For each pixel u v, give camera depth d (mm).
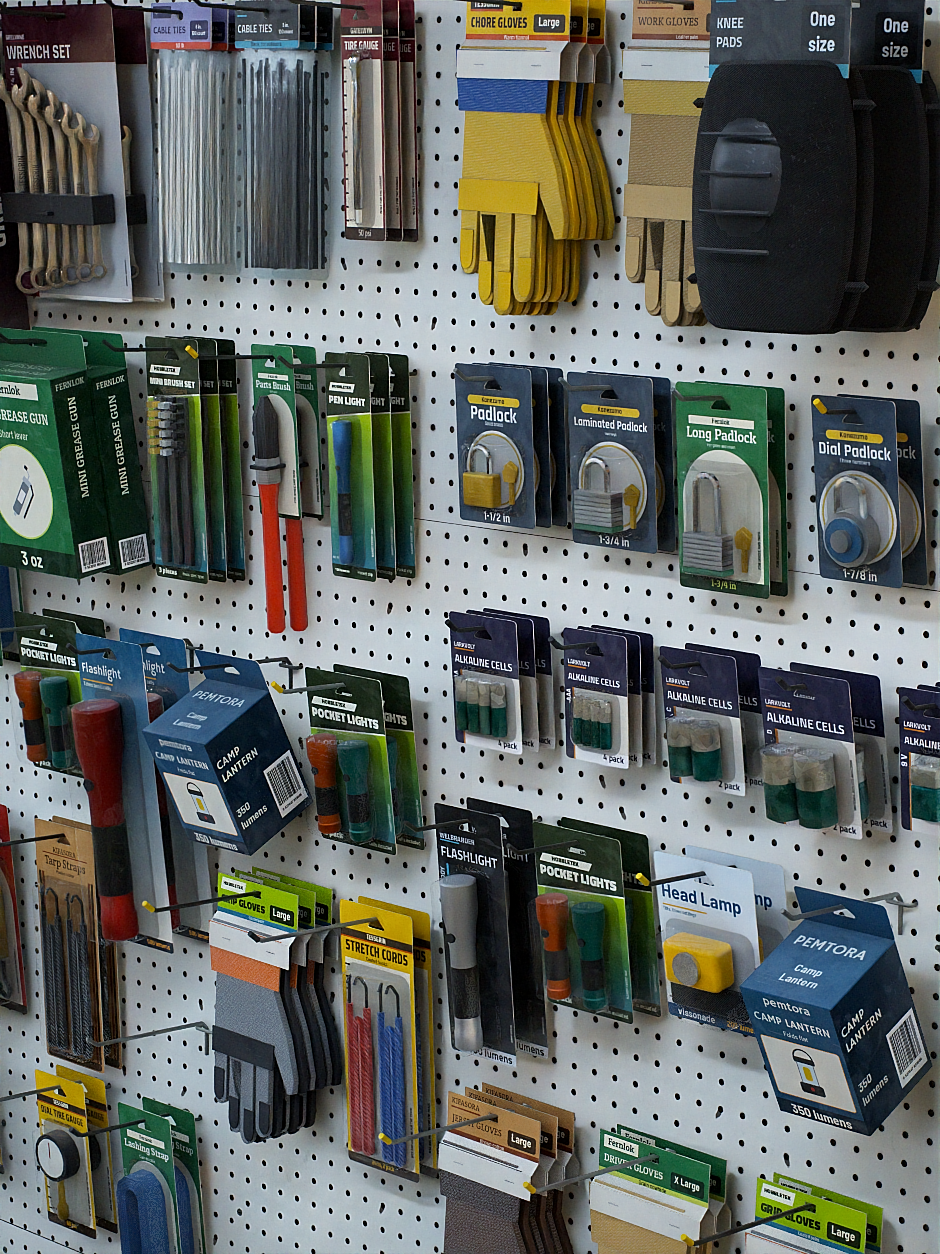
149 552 3228
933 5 2497
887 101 2454
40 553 3200
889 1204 2656
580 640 2763
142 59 3130
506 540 2893
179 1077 3314
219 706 3041
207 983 3265
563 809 2877
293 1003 3090
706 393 2640
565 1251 2906
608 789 2835
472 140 2765
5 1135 3547
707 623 2732
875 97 2458
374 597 3026
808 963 2539
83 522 3160
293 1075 3068
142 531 3218
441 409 2935
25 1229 3542
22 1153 3527
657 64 2632
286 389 3002
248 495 3142
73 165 3139
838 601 2628
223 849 3224
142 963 3338
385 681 2973
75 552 3158
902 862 2609
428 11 2893
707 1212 2752
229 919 3117
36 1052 3488
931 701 2479
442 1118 3035
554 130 2709
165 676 3181
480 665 2842
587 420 2743
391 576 2950
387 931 2987
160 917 3189
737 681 2677
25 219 3197
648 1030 2831
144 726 3131
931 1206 2625
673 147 2633
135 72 3141
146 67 3128
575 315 2803
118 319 3255
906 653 2583
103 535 3181
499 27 2739
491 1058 2897
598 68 2737
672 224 2643
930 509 2551
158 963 3319
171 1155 3235
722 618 2719
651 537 2716
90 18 3110
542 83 2698
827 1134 2696
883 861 2623
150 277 3187
